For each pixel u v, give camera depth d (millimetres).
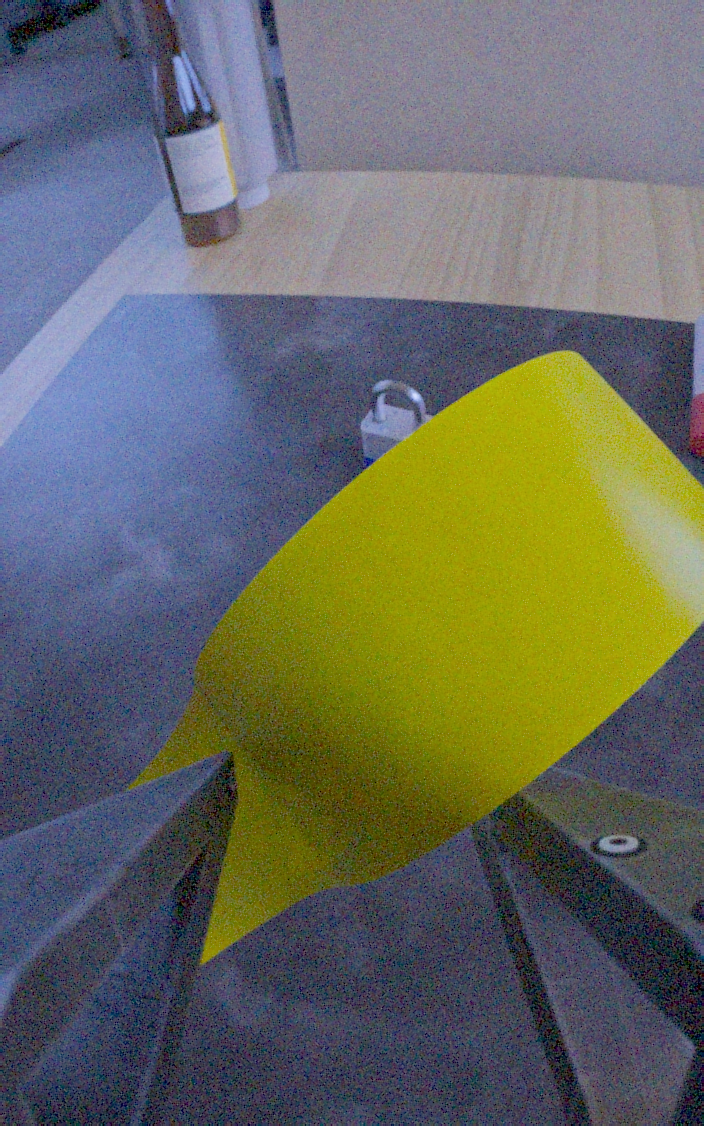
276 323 542
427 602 88
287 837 126
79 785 316
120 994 82
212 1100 231
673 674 327
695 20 1865
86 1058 75
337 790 97
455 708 87
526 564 88
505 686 86
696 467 410
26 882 64
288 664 95
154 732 331
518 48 2052
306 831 114
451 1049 237
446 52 2109
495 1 1959
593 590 87
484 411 94
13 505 440
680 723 311
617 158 2247
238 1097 231
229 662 102
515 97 2174
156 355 531
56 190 3087
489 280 559
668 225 607
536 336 504
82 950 60
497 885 103
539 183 678
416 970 257
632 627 86
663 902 57
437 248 600
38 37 6047
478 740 86
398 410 414
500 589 87
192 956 93
